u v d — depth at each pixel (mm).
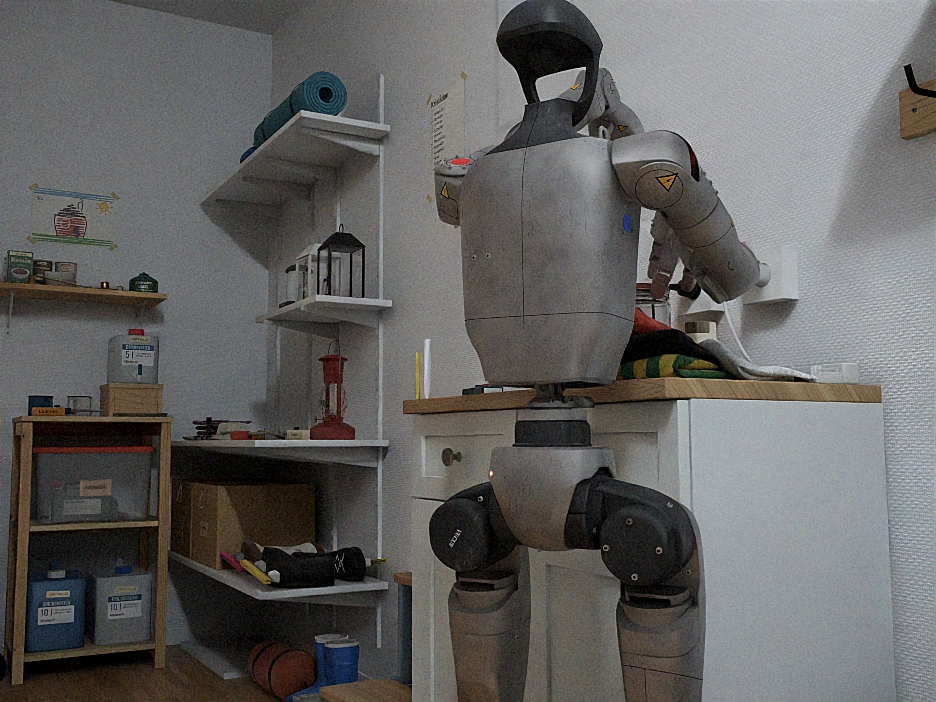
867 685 1308
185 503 3458
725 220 1138
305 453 2793
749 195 1637
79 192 3634
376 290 2965
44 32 3623
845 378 1371
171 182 3811
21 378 3483
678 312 1727
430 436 1781
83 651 3165
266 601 3807
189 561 3301
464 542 1168
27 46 3590
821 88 1512
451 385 2539
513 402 1482
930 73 1346
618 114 1511
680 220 1125
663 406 1209
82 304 3608
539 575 1434
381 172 2985
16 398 3469
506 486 1117
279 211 3841
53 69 3628
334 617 3163
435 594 1737
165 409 3725
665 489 1199
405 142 2858
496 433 1560
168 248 3783
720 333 1682
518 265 1121
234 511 3118
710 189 1121
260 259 3964
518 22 1149
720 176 1699
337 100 2887
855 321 1438
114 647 3214
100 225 3662
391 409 2861
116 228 3692
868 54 1438
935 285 1325
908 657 1336
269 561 2741
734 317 1655
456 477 1687
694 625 1072
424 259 2712
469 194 1168
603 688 1302
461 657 1198
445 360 2575
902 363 1365
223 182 3511
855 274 1441
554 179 1101
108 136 3706
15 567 3108
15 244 3511
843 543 1309
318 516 3349
